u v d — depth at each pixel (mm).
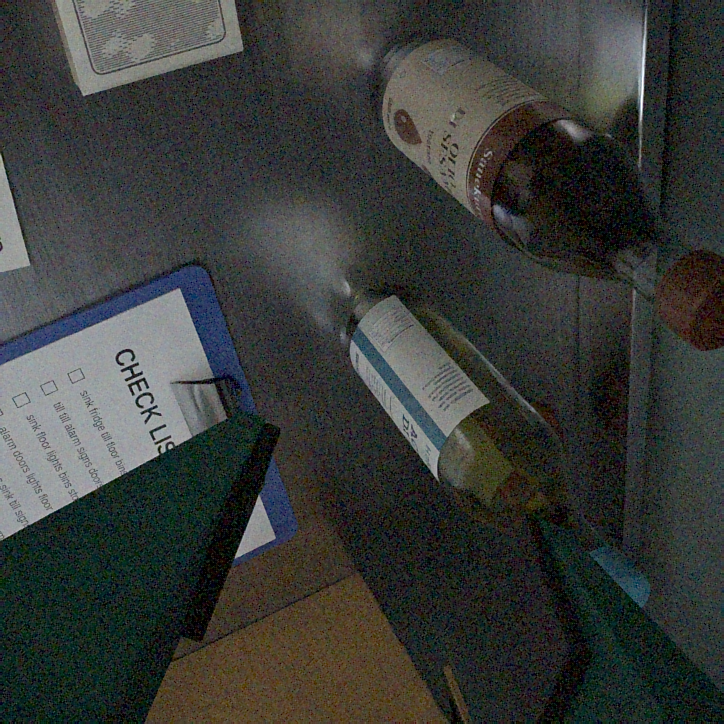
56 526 62
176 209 527
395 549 748
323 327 609
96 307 534
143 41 447
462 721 652
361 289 606
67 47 442
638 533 763
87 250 518
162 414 588
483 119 451
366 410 661
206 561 85
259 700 675
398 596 780
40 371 539
